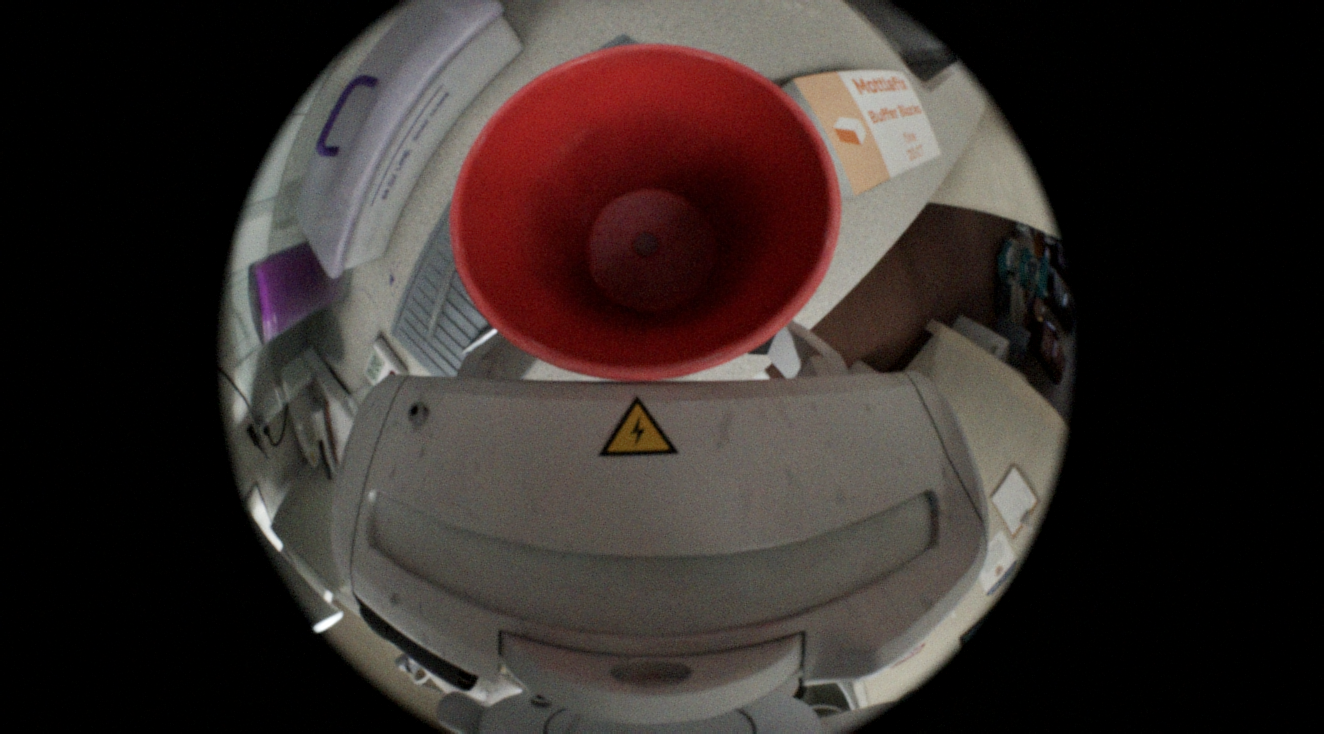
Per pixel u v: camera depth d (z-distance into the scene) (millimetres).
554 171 89
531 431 53
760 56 125
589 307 110
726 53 128
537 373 261
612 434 52
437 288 212
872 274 1090
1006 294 891
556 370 260
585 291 126
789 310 55
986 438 537
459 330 232
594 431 53
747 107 59
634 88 65
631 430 53
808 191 58
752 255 94
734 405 56
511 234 80
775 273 70
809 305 238
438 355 243
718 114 69
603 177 114
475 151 54
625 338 82
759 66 132
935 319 1209
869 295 1143
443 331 231
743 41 118
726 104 63
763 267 80
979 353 760
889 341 1274
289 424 194
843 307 1174
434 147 146
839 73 88
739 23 105
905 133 101
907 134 101
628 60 51
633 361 61
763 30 106
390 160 109
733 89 55
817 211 56
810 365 74
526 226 88
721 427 53
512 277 75
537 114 61
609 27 112
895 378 58
